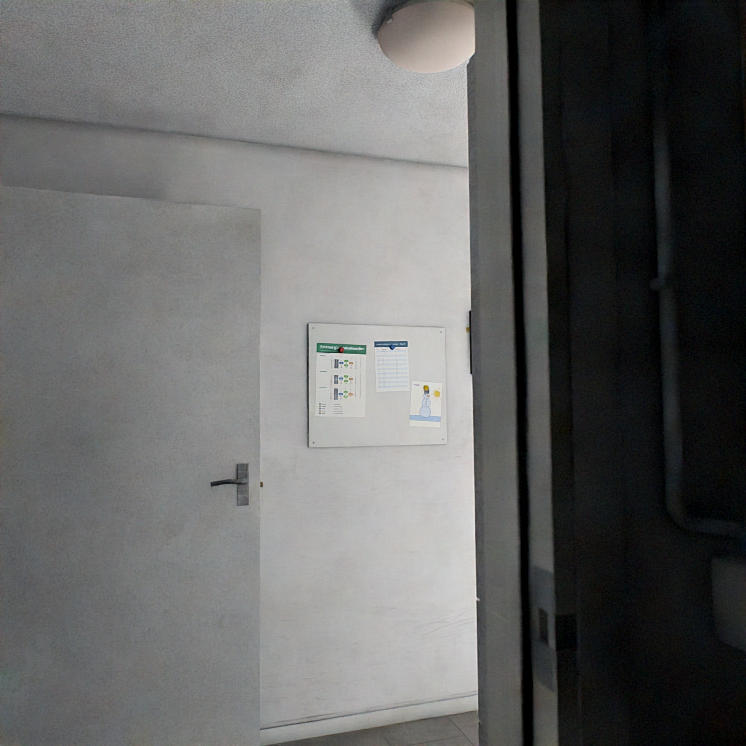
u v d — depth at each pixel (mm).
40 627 2025
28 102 2160
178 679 2139
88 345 2118
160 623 2133
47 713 2016
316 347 2518
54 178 2279
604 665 618
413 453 2627
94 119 2289
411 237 2683
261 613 2404
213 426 2223
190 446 2196
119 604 2098
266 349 2470
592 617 617
